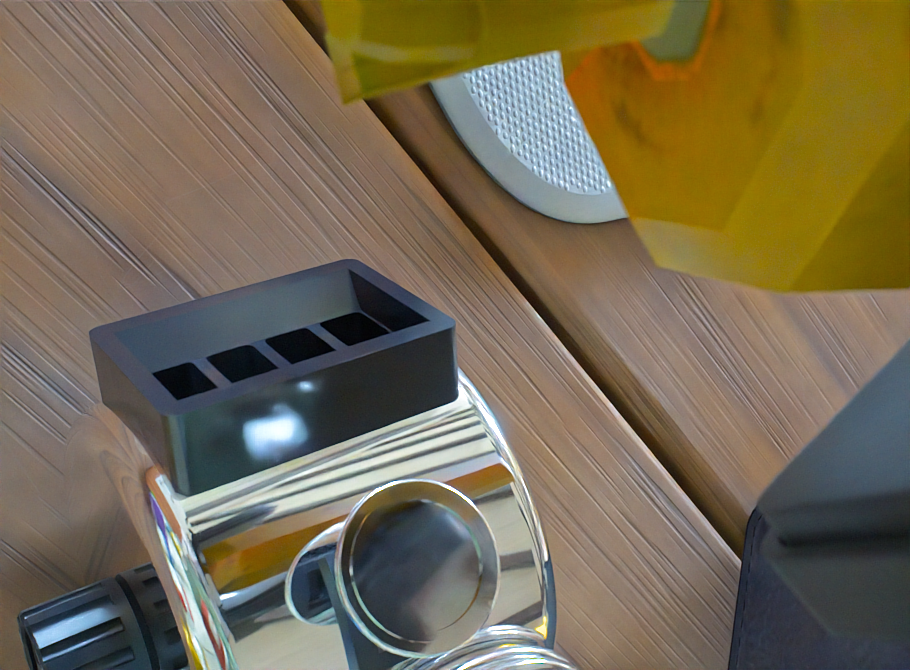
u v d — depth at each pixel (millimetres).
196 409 100
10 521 133
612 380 178
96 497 115
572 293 170
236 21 141
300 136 146
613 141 61
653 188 58
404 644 97
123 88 135
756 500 194
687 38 53
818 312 197
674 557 186
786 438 196
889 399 60
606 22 51
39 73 130
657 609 185
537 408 169
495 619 112
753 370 191
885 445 55
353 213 151
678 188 55
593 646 179
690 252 57
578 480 174
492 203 162
